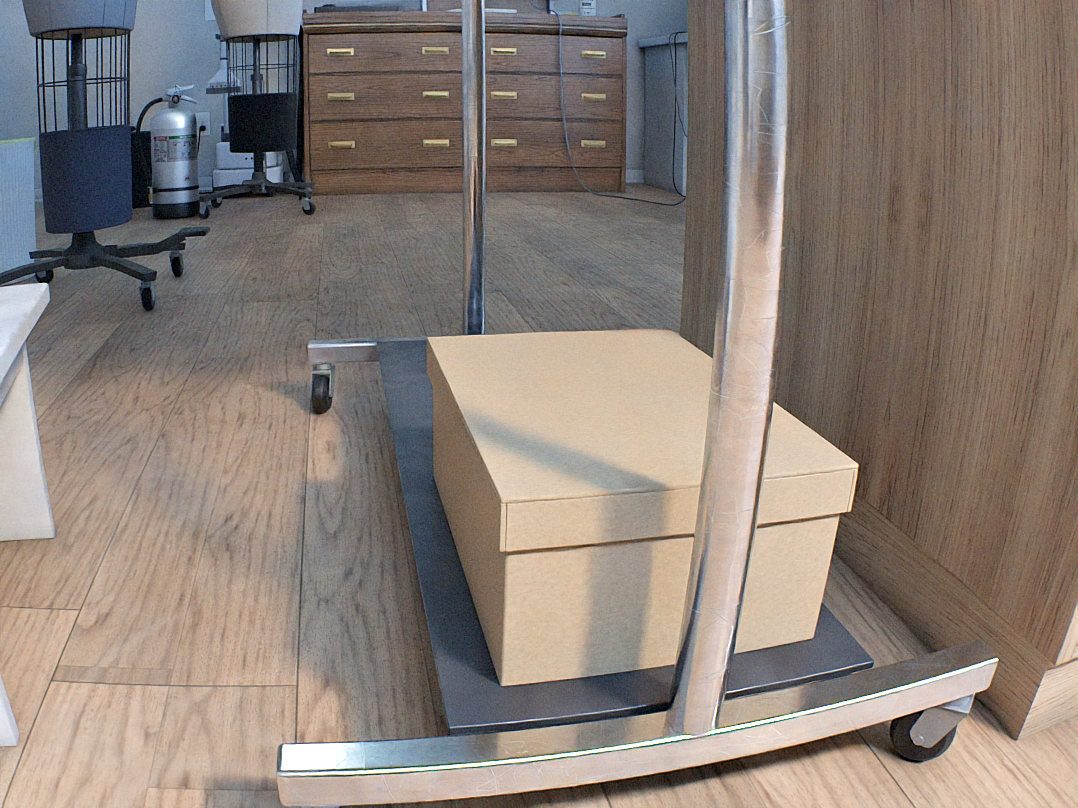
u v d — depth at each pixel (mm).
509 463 478
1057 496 464
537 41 3725
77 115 1796
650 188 4186
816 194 793
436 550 631
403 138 3785
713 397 383
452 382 614
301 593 746
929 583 617
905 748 483
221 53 3633
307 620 705
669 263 2244
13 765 499
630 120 4353
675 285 1978
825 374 795
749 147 344
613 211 3276
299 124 4170
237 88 3336
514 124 3816
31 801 468
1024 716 473
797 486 457
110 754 525
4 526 806
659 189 4150
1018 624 493
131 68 4028
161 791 495
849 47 700
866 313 717
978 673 444
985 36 507
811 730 434
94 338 1570
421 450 814
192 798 492
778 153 342
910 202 636
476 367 647
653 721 437
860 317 727
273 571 782
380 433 1116
